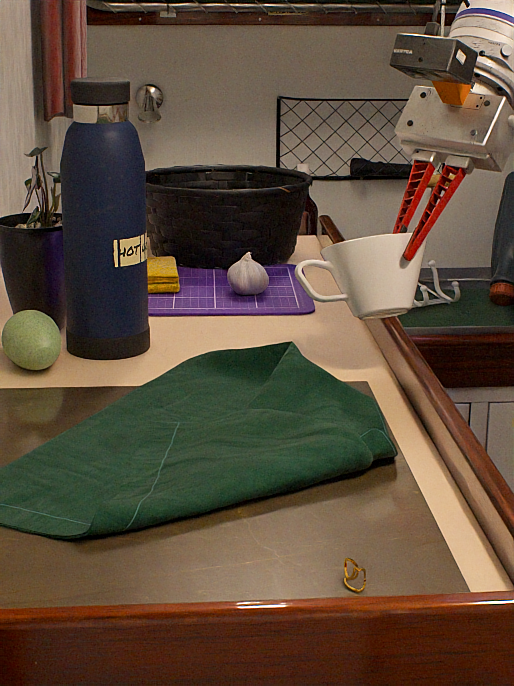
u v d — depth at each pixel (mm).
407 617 718
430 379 1108
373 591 800
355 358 1278
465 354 2661
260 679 723
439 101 1187
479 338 2653
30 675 710
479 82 1175
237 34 3040
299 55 3068
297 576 819
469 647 728
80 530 877
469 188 3209
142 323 1280
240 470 934
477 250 3262
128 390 1172
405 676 731
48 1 2112
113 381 1203
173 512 887
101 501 925
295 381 1112
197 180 1795
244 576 819
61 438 1047
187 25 3024
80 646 707
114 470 982
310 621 714
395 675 730
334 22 3038
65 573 821
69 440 1043
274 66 3072
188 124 3099
